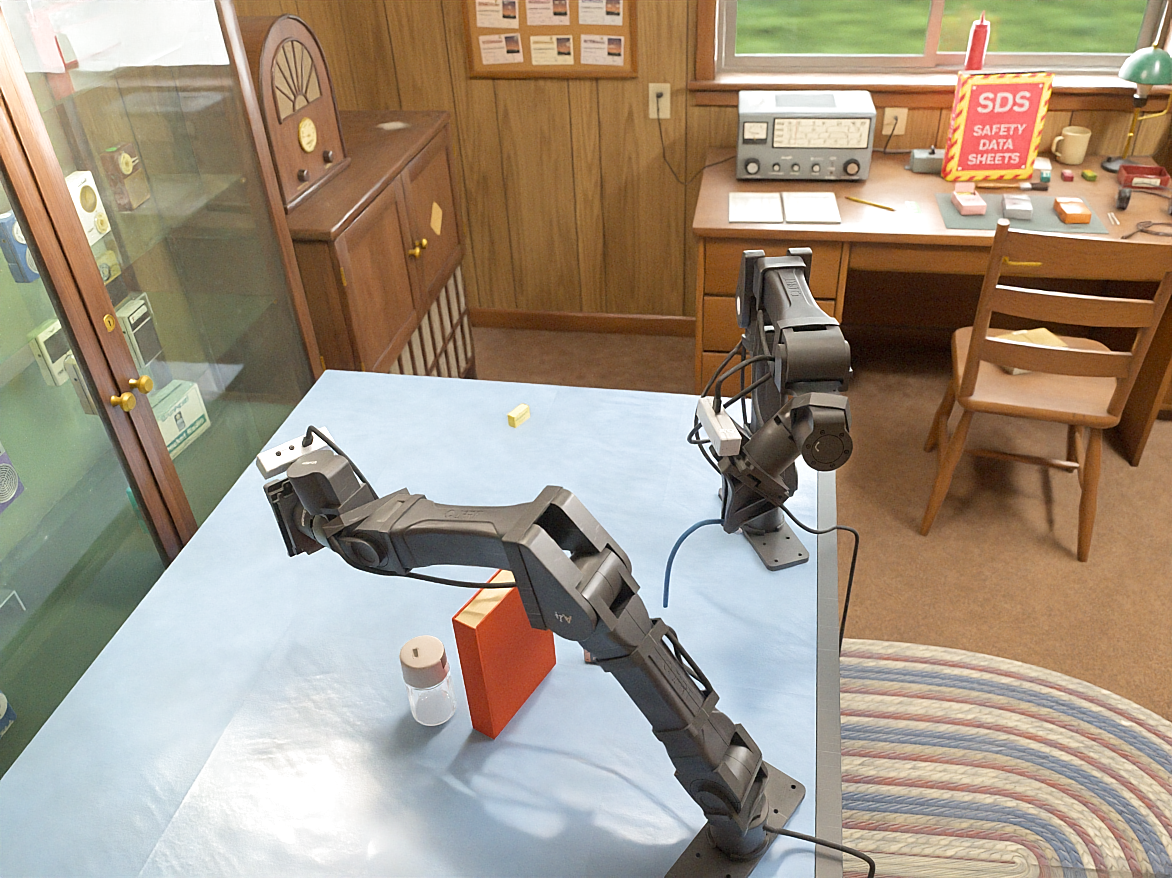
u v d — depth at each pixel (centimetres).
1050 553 252.5
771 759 112.6
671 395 179.2
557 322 364.3
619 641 90.2
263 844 106.5
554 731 117.5
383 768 114.2
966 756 201.6
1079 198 254.7
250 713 122.0
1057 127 290.5
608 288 352.9
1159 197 261.5
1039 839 185.0
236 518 155.1
